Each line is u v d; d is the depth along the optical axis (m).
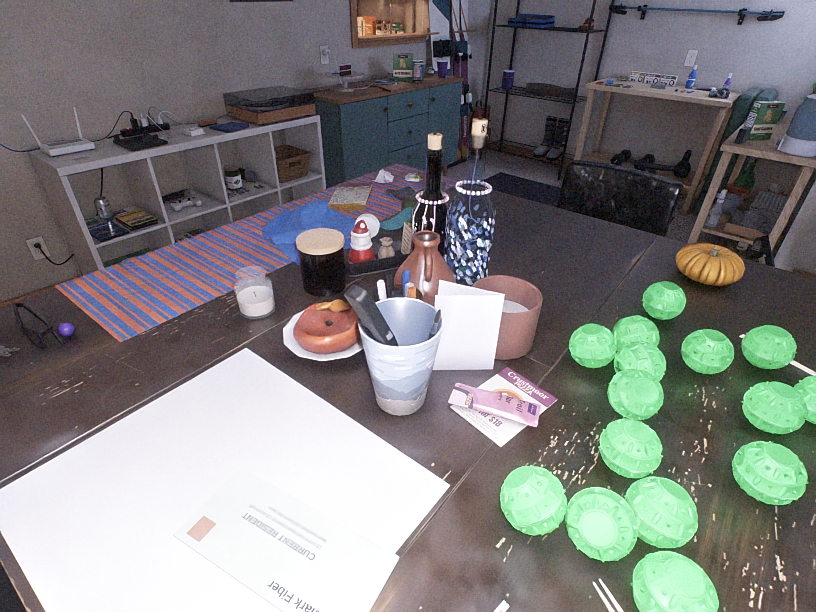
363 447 0.641
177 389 0.724
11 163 2.158
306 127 3.019
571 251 1.148
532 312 0.754
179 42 2.510
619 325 0.796
